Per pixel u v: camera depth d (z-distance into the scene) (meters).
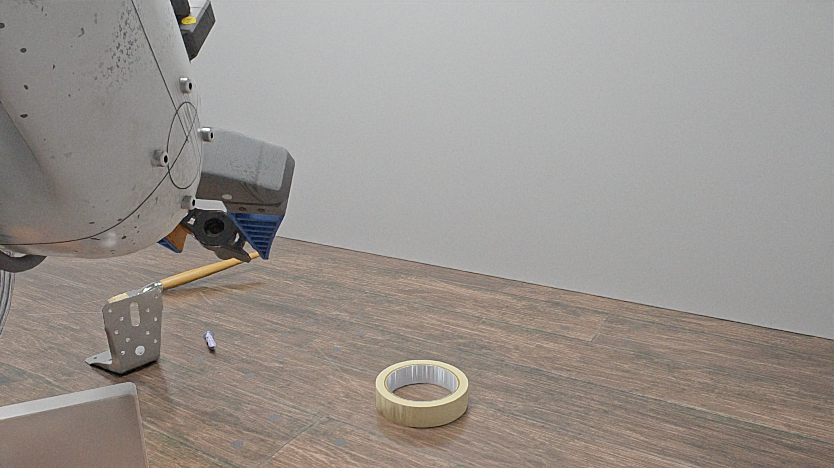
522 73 0.936
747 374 0.728
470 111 0.994
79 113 0.148
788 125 0.780
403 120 1.061
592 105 0.896
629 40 0.850
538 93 0.931
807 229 0.798
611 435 0.614
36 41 0.132
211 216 0.447
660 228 0.890
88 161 0.156
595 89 0.888
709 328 0.849
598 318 0.882
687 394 0.686
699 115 0.828
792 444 0.599
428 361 0.711
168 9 0.182
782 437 0.610
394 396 0.639
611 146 0.896
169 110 0.181
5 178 0.163
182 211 0.204
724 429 0.623
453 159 1.031
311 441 0.606
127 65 0.158
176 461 0.577
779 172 0.798
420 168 1.067
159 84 0.174
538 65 0.921
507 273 1.032
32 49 0.132
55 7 0.134
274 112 1.202
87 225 0.171
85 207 0.165
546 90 0.924
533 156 0.959
